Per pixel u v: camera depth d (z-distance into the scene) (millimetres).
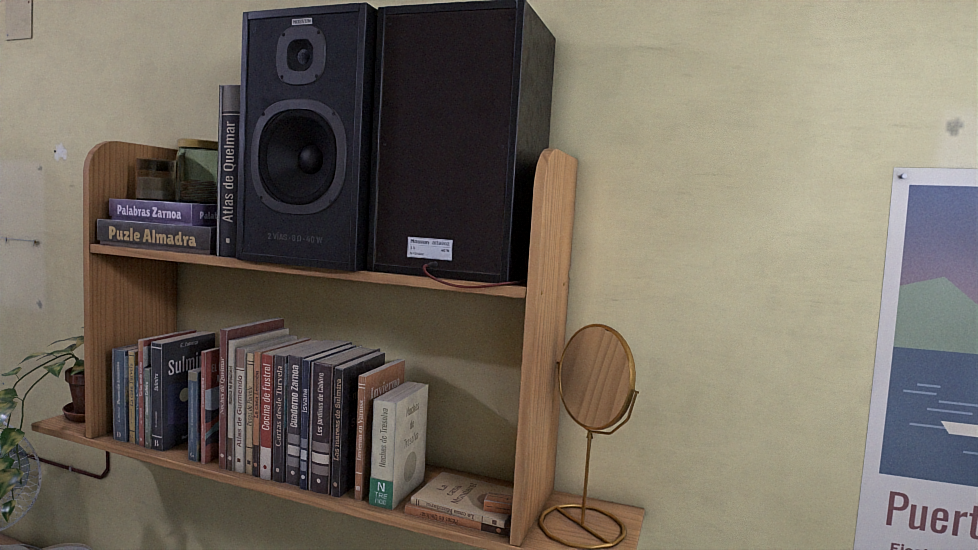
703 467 1127
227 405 1211
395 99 1034
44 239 1667
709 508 1128
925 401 998
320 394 1129
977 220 954
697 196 1095
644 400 1154
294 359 1149
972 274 962
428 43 1007
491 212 995
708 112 1078
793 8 1020
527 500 1024
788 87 1032
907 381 1005
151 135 1508
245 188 1123
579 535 1052
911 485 1013
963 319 971
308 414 1142
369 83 1039
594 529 1075
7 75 1672
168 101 1482
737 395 1098
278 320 1337
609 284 1159
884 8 976
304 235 1086
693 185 1096
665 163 1109
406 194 1041
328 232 1068
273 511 1468
